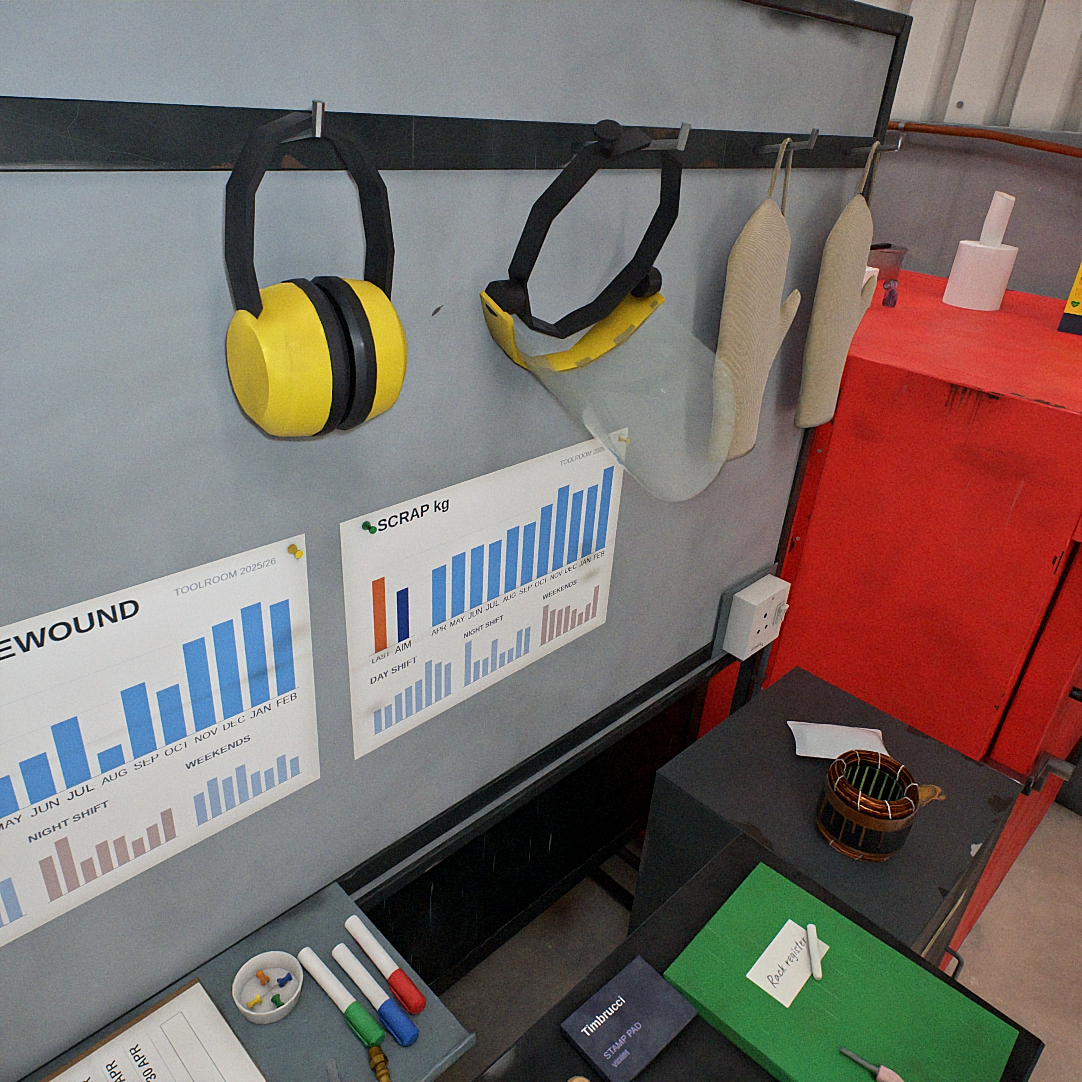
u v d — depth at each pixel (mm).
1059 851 2424
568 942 2057
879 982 899
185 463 648
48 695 640
